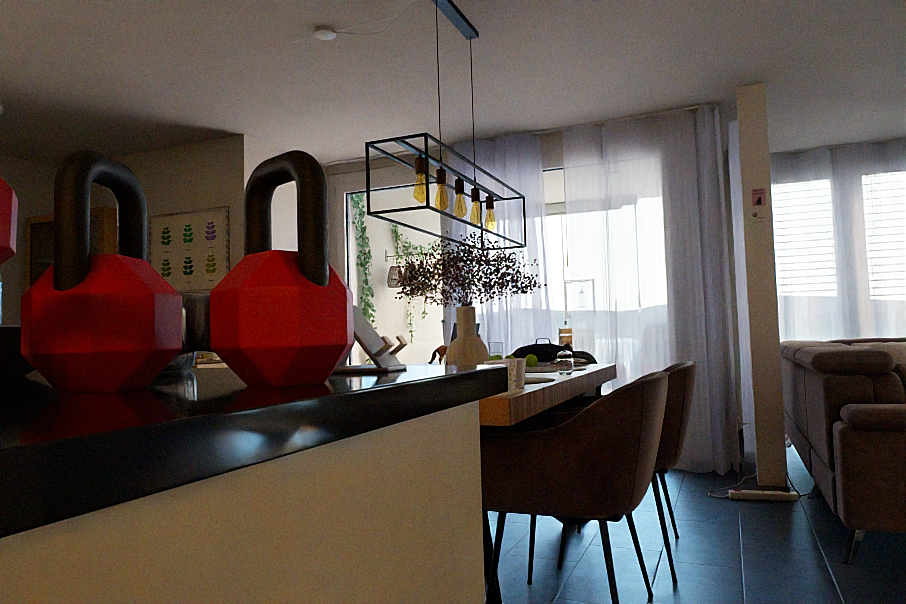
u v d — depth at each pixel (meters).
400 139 2.336
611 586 1.852
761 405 3.846
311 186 0.469
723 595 2.271
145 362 0.470
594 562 2.634
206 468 0.301
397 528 0.478
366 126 4.499
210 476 0.304
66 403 0.387
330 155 5.181
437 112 4.260
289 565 0.361
